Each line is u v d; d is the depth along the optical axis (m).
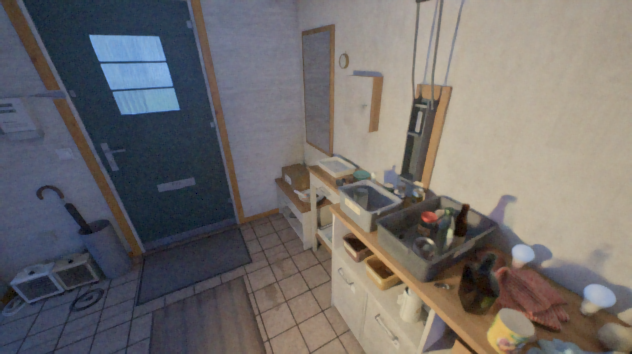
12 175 1.610
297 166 2.532
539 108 0.784
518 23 0.780
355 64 1.539
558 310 0.748
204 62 1.862
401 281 1.244
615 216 0.692
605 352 0.649
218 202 2.416
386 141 1.456
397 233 1.091
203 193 2.303
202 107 1.998
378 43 1.326
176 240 2.362
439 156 1.157
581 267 0.786
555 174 0.788
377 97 1.387
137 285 1.926
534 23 0.746
